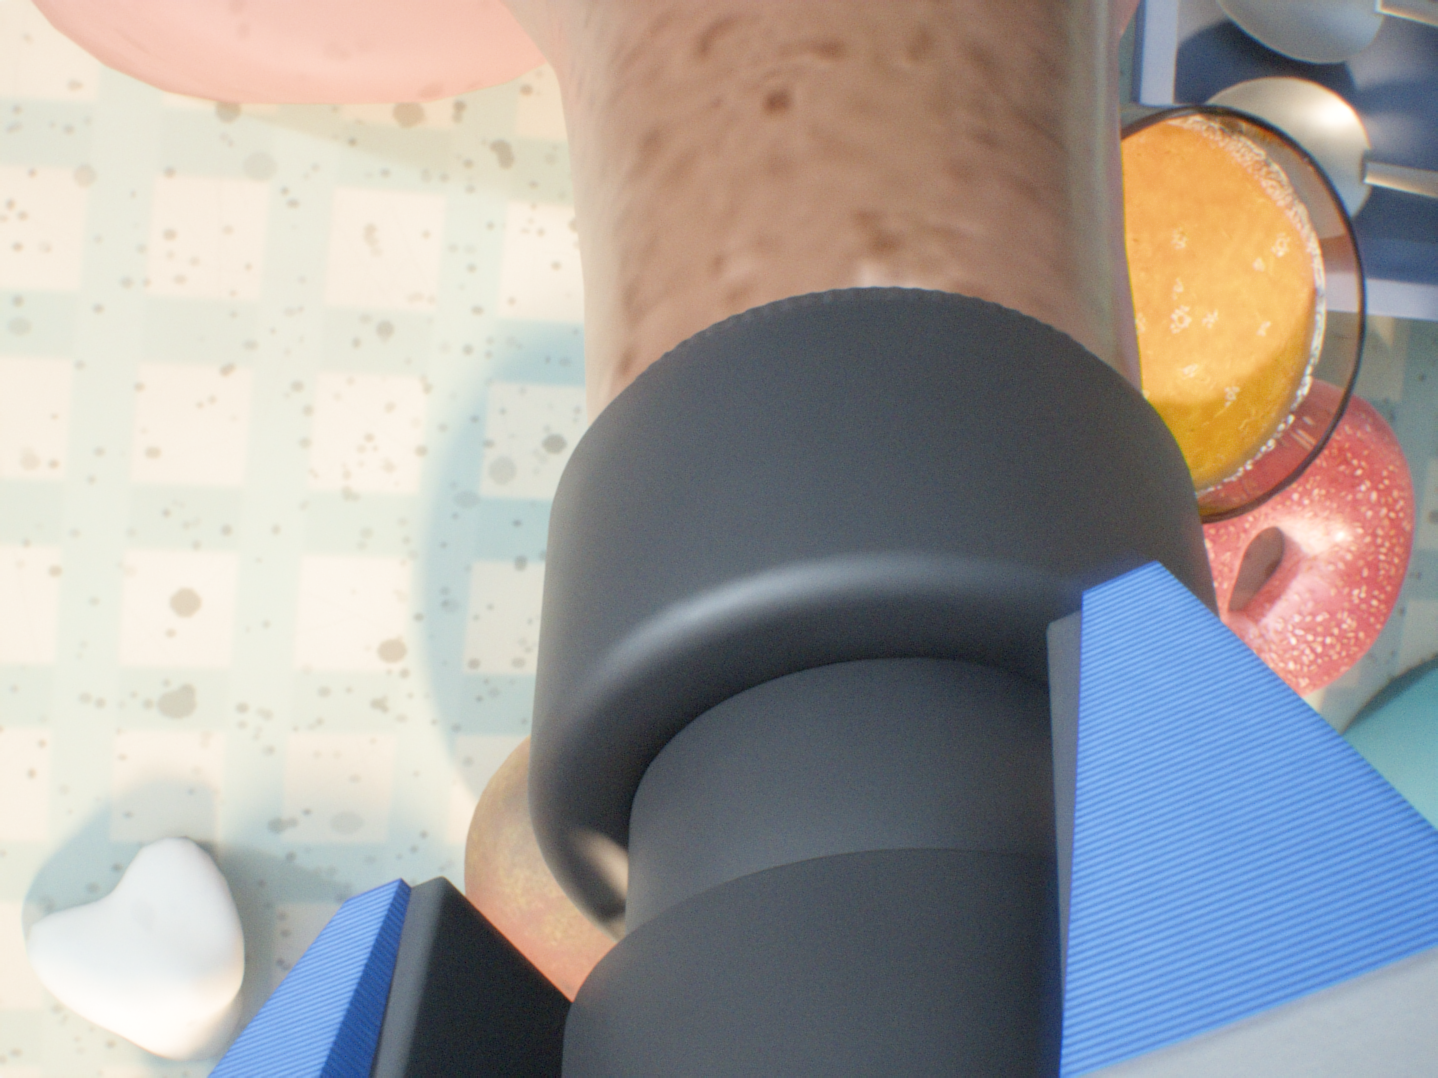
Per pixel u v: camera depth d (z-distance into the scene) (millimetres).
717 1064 79
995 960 79
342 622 475
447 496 476
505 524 482
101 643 459
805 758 90
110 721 464
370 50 336
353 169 454
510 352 474
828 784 88
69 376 444
